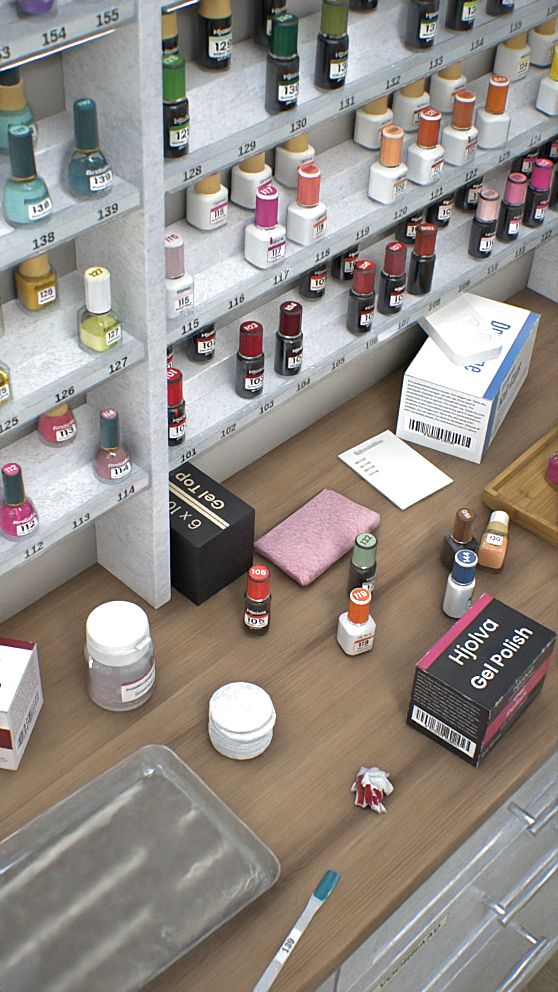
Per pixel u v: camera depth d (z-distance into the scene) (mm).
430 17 1118
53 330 1027
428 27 1123
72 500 1112
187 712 1171
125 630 1122
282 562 1293
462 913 1339
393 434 1462
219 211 1105
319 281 1276
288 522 1334
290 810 1101
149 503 1167
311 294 1285
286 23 992
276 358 1237
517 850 1362
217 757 1137
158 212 971
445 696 1113
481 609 1167
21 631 1231
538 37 1360
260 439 1409
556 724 1180
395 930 1180
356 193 1234
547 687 1211
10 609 1237
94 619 1130
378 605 1276
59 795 1101
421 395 1412
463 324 1445
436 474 1416
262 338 1188
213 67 1020
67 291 1043
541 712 1189
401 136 1179
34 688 1134
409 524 1362
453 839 1088
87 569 1294
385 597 1285
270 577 1201
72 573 1281
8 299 1028
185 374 1198
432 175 1238
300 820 1094
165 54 971
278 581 1294
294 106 1040
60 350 1035
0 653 1106
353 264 1304
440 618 1268
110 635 1118
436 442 1444
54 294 1010
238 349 1229
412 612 1272
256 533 1342
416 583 1300
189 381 1195
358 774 1125
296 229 1151
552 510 1376
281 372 1243
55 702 1172
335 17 1032
